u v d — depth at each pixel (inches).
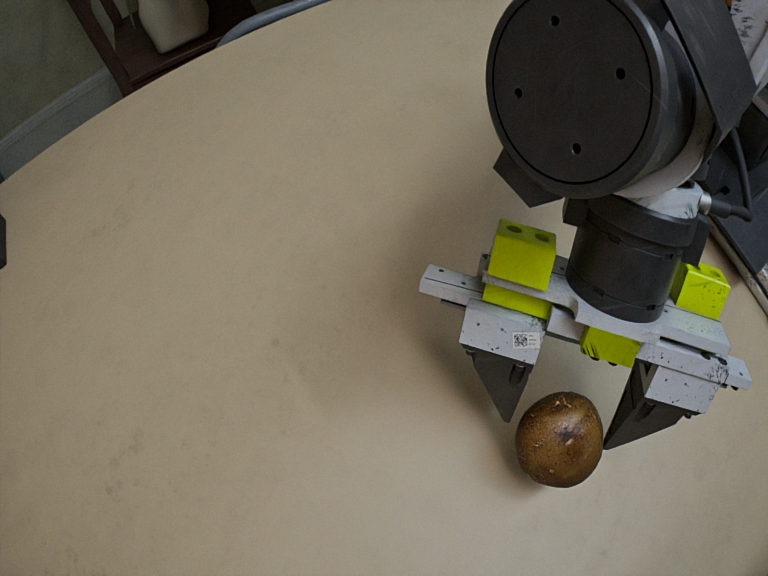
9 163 61.39
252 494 12.66
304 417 13.61
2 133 57.37
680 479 12.11
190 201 17.14
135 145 18.73
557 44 4.75
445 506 12.39
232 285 15.53
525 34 5.03
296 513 12.42
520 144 5.54
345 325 14.80
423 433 13.30
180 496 12.60
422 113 18.56
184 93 19.97
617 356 8.39
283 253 15.97
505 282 9.05
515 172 5.77
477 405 13.58
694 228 7.36
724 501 11.59
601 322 8.24
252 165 17.72
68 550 11.66
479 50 20.37
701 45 4.07
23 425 13.44
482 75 19.56
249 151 18.05
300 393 13.92
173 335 14.82
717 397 13.10
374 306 15.03
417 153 17.64
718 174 14.83
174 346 14.66
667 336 8.29
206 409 13.75
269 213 16.71
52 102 60.02
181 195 17.30
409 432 13.33
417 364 14.19
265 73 20.14
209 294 15.42
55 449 13.11
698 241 7.73
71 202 17.61
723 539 11.06
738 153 7.78
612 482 12.32
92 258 16.29
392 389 13.89
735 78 4.28
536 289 8.89
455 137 17.95
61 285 15.84
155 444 13.28
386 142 17.92
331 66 20.09
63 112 62.26
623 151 4.53
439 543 11.96
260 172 17.55
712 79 4.25
